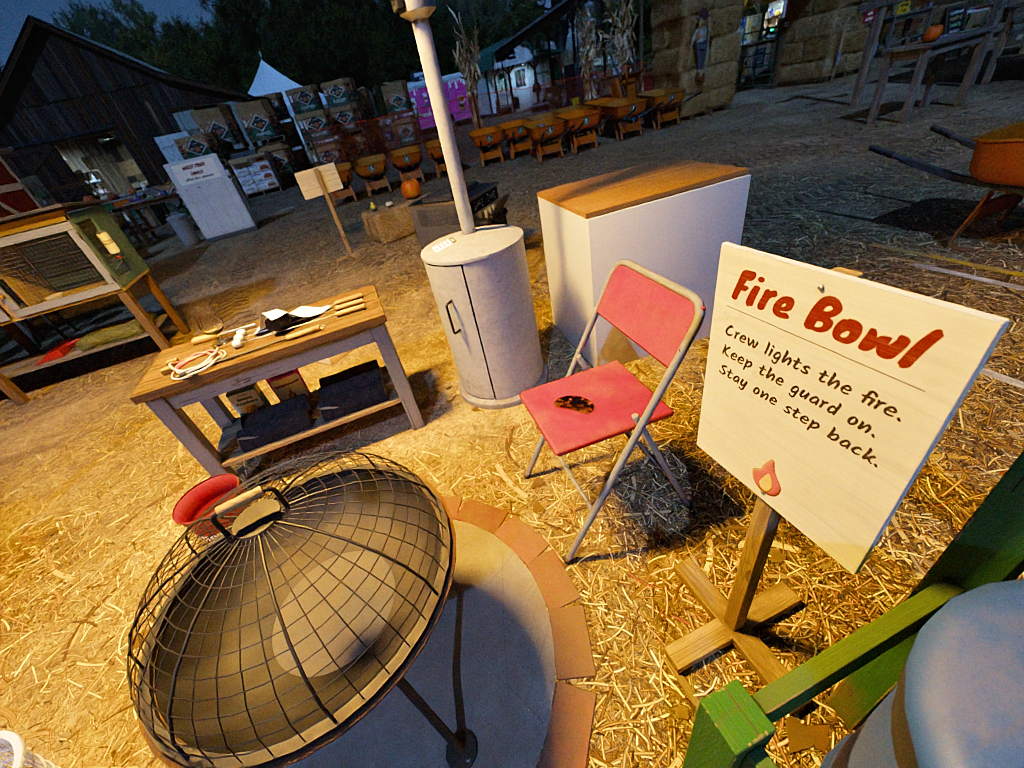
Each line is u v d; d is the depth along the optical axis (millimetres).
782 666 997
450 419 2058
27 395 3349
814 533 681
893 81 7662
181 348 1793
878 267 2453
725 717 503
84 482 2217
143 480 2132
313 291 4122
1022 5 5444
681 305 1007
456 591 1329
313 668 898
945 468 1357
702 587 1175
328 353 1702
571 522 1459
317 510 1174
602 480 1581
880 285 465
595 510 1228
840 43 8766
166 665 842
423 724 1060
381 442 2016
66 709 1267
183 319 3798
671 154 6165
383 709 1103
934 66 5300
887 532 1230
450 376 2378
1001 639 378
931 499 1284
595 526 1429
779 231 3148
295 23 32724
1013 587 418
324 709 657
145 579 1613
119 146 19465
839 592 1127
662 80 8802
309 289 4199
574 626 1179
